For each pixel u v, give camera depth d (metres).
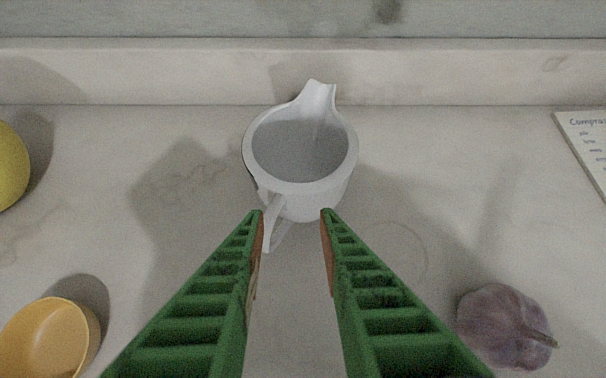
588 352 0.213
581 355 0.212
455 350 0.064
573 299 0.231
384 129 0.314
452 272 0.240
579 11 0.263
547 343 0.160
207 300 0.078
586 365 0.209
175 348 0.063
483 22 0.272
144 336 0.066
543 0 0.255
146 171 0.286
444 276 0.239
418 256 0.247
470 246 0.251
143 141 0.304
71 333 0.212
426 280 0.237
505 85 0.305
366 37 0.284
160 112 0.324
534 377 0.205
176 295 0.079
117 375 0.059
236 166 0.290
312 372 0.206
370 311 0.074
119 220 0.261
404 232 0.257
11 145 0.239
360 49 0.270
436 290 0.233
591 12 0.264
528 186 0.280
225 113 0.324
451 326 0.221
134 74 0.291
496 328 0.186
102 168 0.288
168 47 0.270
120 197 0.272
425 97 0.319
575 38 0.286
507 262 0.245
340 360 0.210
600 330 0.220
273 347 0.213
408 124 0.317
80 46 0.270
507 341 0.183
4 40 0.274
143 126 0.314
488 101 0.325
